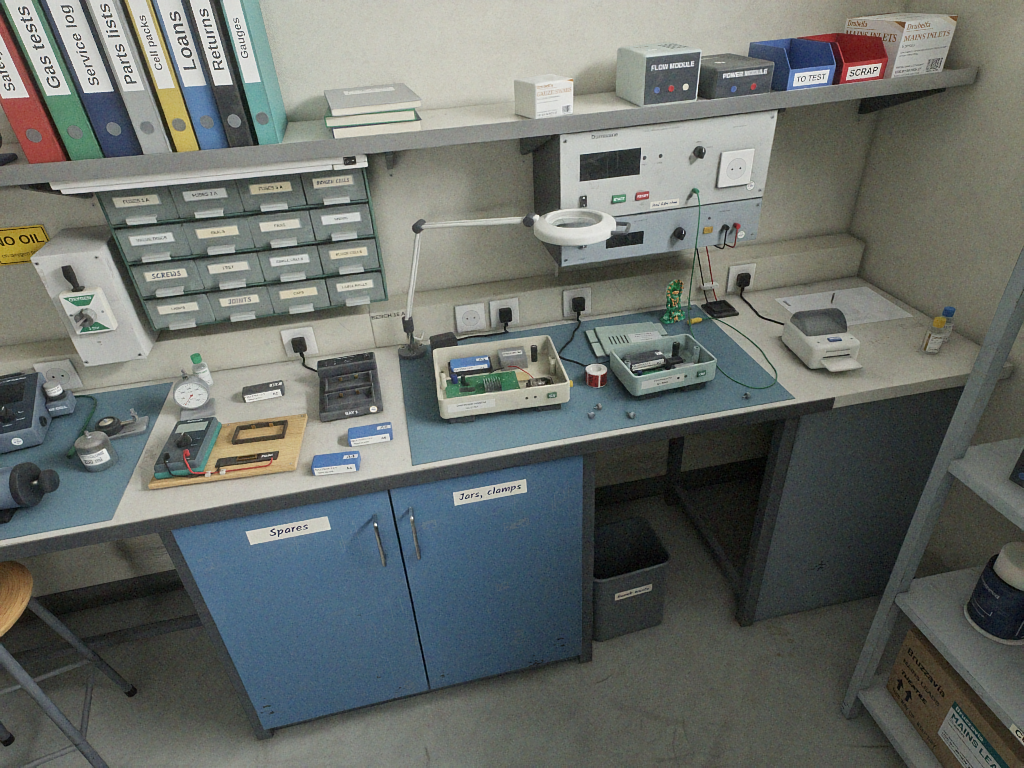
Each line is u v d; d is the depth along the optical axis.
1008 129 1.534
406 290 1.883
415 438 1.474
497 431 1.479
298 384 1.703
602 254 1.632
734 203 1.635
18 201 1.565
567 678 1.931
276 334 1.759
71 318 1.513
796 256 1.977
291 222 1.540
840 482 1.784
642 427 1.465
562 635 1.812
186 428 1.470
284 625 1.559
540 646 1.817
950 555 1.902
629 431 1.455
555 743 1.776
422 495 1.435
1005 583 1.339
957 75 1.567
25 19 1.165
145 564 2.212
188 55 1.242
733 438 2.484
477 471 1.416
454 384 1.590
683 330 1.830
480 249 1.864
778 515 1.805
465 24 1.558
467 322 1.850
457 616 1.676
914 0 1.733
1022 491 1.213
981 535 1.785
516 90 1.489
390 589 1.571
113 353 1.600
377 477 1.372
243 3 1.213
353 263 1.666
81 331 1.533
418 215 1.774
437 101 1.634
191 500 1.343
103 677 2.032
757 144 1.565
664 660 1.963
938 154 1.725
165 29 1.215
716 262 1.945
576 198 1.540
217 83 1.264
